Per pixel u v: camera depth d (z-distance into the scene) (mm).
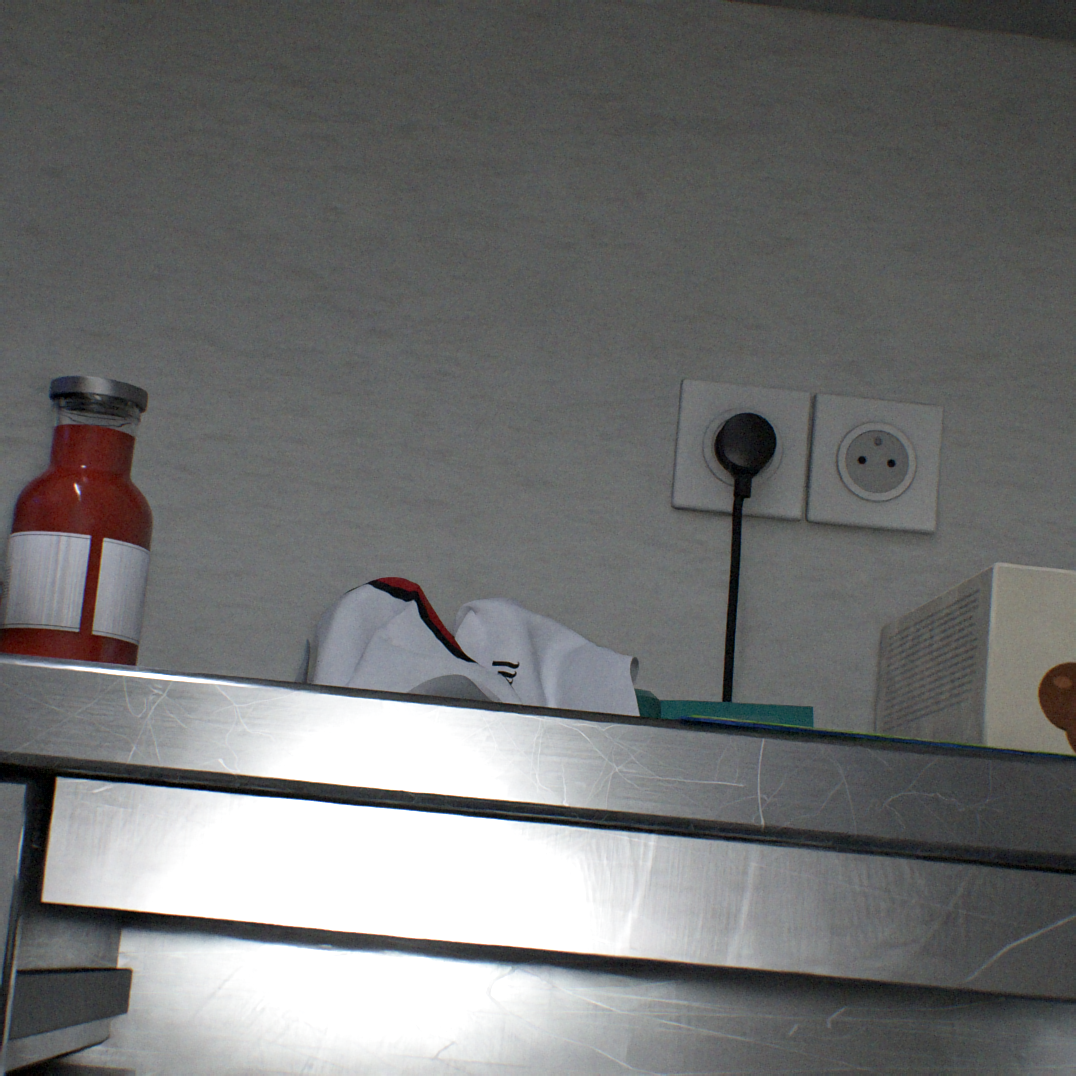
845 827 910
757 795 909
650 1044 1437
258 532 1527
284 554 1526
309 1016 1425
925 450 1558
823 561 1551
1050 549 1563
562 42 1594
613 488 1548
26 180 1553
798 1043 1443
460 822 922
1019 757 921
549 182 1578
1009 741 1209
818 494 1548
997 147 1605
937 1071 1447
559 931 918
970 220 1595
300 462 1536
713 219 1582
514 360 1557
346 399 1545
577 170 1581
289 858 915
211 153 1564
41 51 1567
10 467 1522
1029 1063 1452
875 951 926
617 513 1546
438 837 921
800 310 1576
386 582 1133
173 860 912
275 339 1548
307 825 918
